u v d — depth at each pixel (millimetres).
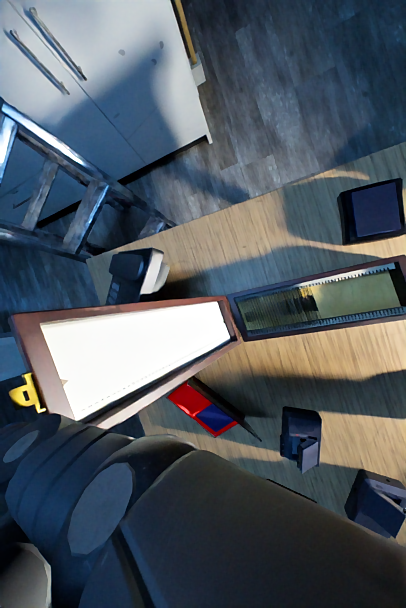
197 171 1037
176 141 934
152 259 196
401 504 243
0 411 1978
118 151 929
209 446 350
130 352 146
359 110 795
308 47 822
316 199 251
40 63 567
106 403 122
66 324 117
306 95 845
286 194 261
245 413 320
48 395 93
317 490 297
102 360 128
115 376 132
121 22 536
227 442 337
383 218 218
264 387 304
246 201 278
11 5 478
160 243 331
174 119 828
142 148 937
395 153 221
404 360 242
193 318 222
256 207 275
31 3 480
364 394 261
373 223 221
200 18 940
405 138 761
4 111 410
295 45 835
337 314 257
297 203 258
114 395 128
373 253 239
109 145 890
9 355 1120
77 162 533
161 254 200
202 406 329
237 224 286
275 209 268
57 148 493
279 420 303
